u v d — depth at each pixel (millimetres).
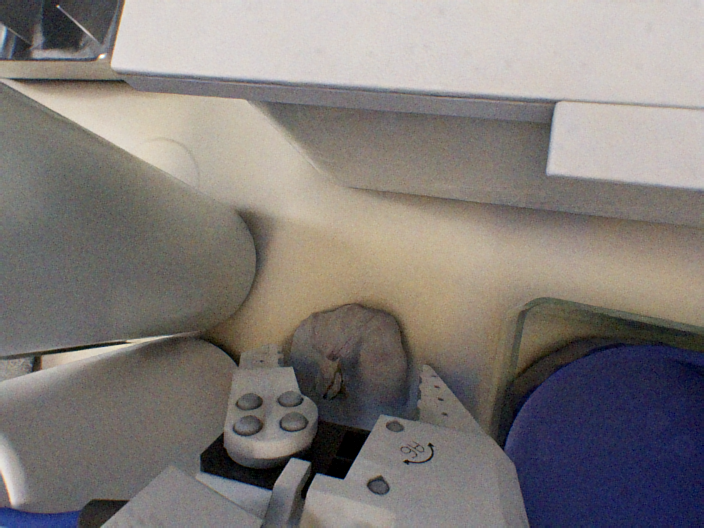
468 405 174
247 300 197
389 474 75
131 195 110
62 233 87
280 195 201
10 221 76
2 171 75
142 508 57
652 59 66
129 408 121
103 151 107
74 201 90
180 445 132
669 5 66
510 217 180
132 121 221
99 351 208
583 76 67
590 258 173
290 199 200
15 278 80
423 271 184
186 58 82
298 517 70
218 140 211
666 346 139
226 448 81
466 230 183
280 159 203
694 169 63
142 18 85
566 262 174
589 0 69
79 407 109
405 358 153
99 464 103
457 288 181
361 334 148
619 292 169
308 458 84
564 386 163
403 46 74
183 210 136
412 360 180
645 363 159
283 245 198
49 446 95
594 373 161
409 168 143
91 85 229
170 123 217
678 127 64
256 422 82
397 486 72
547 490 159
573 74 68
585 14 69
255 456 78
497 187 150
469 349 177
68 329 104
